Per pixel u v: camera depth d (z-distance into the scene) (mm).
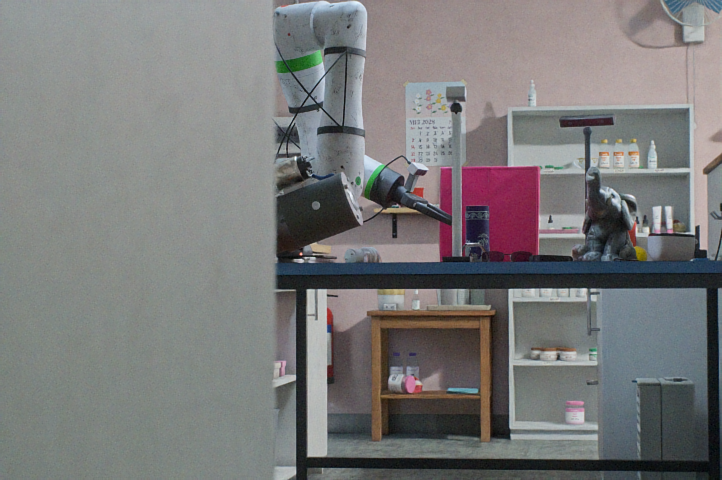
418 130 8627
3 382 734
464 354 8570
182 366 1025
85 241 845
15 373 748
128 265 916
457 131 3736
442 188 4803
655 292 5648
